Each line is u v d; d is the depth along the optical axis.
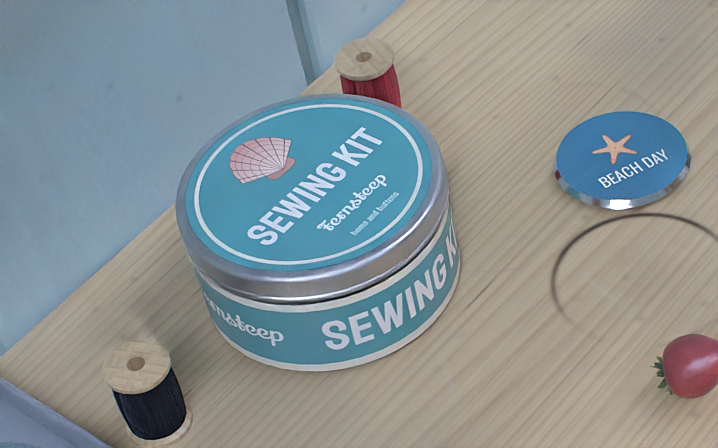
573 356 0.709
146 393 0.681
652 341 0.709
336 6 0.838
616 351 0.708
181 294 0.757
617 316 0.720
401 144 0.719
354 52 0.794
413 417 0.698
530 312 0.727
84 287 0.767
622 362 0.703
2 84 0.692
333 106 0.740
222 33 0.782
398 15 0.865
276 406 0.710
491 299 0.734
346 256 0.681
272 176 0.716
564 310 0.725
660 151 0.771
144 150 0.772
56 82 0.715
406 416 0.698
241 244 0.692
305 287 0.679
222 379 0.722
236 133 0.736
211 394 0.718
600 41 0.835
